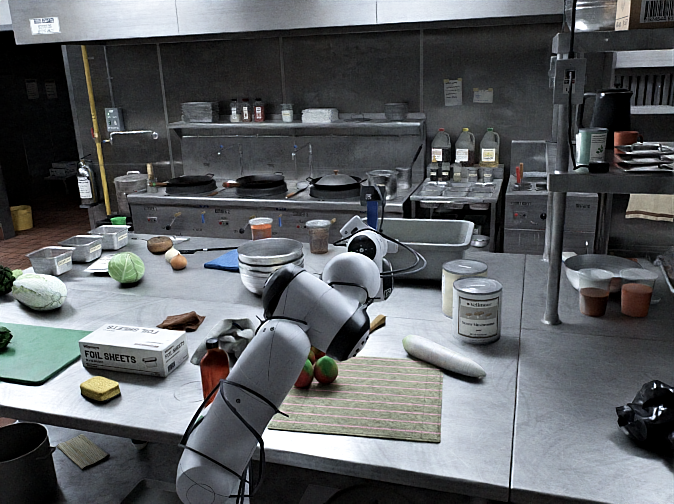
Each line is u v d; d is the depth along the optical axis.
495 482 1.350
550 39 4.701
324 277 1.198
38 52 9.149
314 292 1.128
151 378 1.860
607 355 1.886
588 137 2.029
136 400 1.741
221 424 1.087
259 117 5.415
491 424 1.561
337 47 5.201
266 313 1.150
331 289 1.152
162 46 5.677
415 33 4.981
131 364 1.882
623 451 1.436
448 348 1.972
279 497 2.309
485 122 5.022
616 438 1.485
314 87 5.362
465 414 1.609
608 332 2.038
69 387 1.827
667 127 4.641
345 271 1.177
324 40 5.217
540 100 4.849
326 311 1.113
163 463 2.533
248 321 1.984
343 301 1.137
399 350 1.972
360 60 5.176
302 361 1.083
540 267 2.671
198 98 5.723
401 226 2.842
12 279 2.575
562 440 1.486
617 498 1.288
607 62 4.421
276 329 1.071
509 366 1.844
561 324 2.111
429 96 5.094
